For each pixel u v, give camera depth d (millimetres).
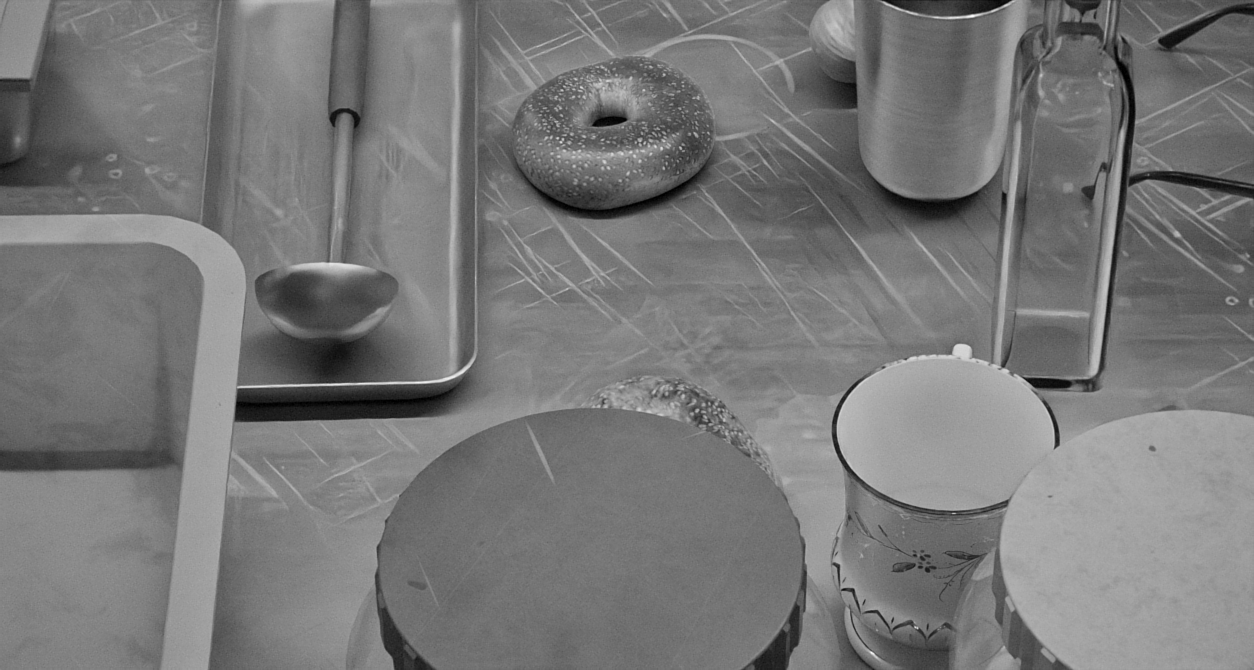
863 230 1533
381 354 1473
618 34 1635
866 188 1553
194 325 1334
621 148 1531
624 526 1140
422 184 1554
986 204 1545
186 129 1585
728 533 1138
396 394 1446
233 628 1363
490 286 1507
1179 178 1509
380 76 1609
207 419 1254
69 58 1623
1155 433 1171
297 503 1413
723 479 1156
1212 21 1607
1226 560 1128
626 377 1466
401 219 1536
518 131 1552
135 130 1585
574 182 1529
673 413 1405
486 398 1457
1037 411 1305
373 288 1435
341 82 1573
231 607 1371
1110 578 1123
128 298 1341
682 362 1472
